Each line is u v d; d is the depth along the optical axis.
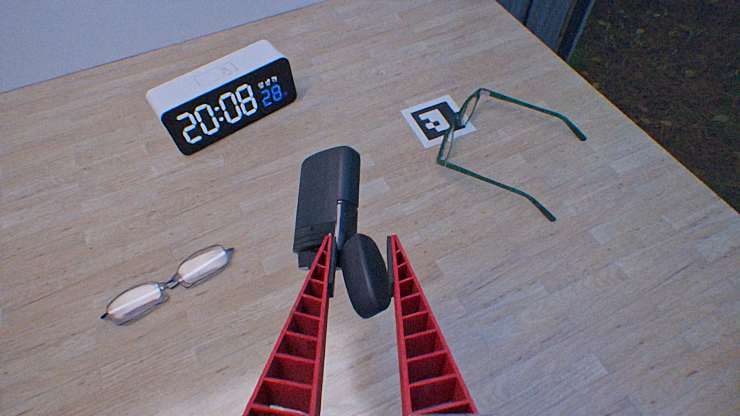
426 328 0.174
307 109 0.564
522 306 0.410
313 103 0.570
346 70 0.604
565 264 0.433
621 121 0.537
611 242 0.445
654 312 0.404
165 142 0.538
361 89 0.582
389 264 0.193
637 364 0.379
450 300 0.415
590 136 0.525
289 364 0.152
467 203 0.476
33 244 0.462
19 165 0.523
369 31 0.652
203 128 0.512
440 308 0.411
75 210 0.485
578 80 0.580
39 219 0.480
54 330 0.410
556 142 0.521
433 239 0.452
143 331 0.407
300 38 0.647
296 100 0.574
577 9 1.284
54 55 0.588
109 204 0.488
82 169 0.518
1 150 0.538
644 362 0.380
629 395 0.365
